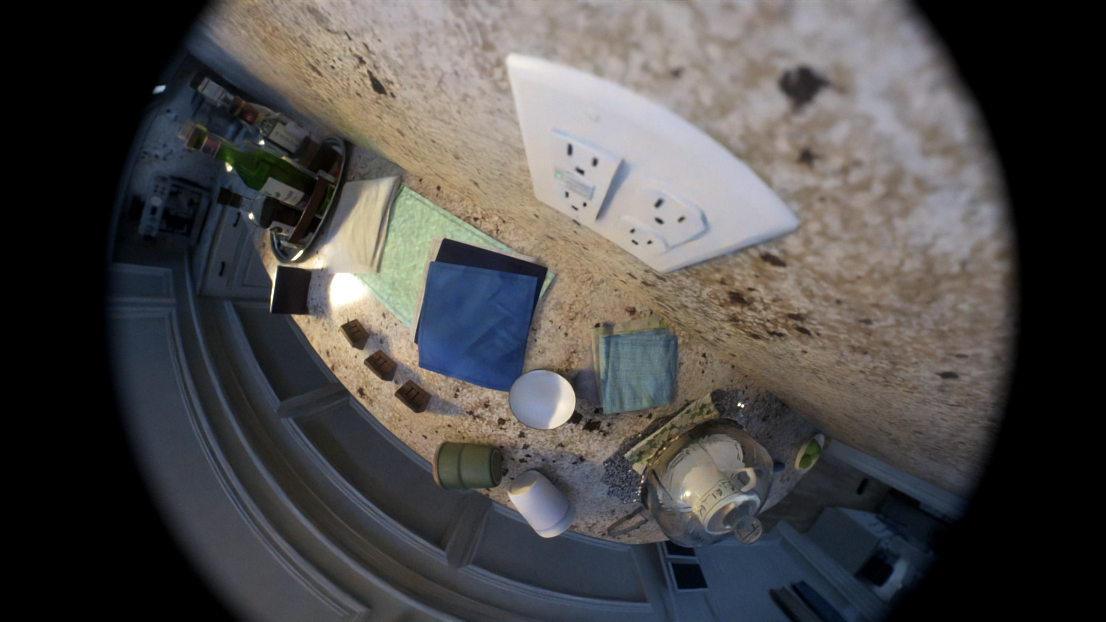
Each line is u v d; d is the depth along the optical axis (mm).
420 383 319
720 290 137
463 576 425
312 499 329
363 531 374
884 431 80
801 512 1143
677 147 57
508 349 316
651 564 752
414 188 337
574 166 96
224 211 373
